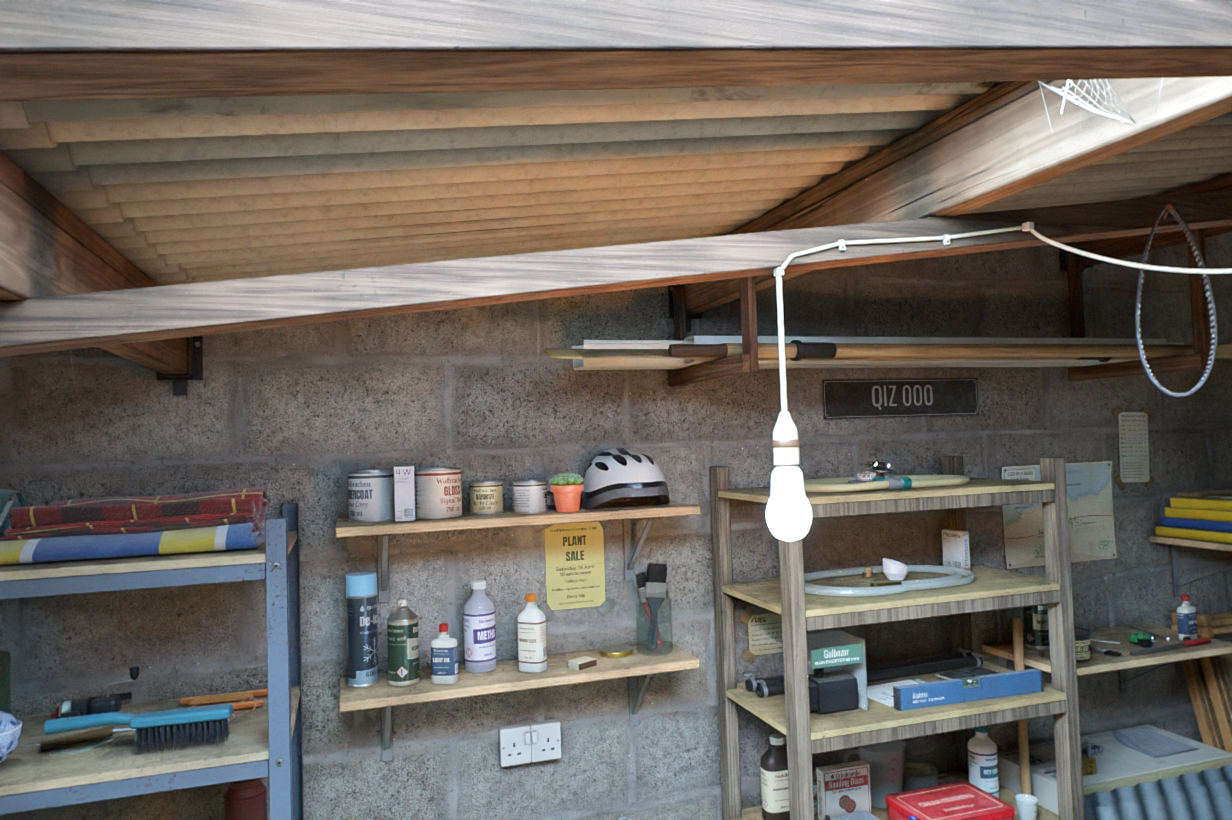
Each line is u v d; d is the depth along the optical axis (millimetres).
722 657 2135
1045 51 482
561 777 2062
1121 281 2682
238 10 339
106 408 1805
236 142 981
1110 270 2672
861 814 2060
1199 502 2541
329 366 1945
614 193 1437
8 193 849
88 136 881
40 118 807
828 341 2062
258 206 1201
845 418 2348
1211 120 1571
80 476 1784
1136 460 2661
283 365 1916
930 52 457
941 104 1209
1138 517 2655
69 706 1620
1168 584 2679
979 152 1157
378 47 357
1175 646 2327
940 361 2169
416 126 987
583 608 2100
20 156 915
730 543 2151
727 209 1669
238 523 1562
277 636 1478
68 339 909
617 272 1102
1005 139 1111
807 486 1990
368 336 1976
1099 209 1356
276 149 1002
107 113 821
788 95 1054
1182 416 2733
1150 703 2636
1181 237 2252
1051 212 1326
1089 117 987
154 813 1795
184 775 1426
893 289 2422
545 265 1073
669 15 402
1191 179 2150
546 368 2102
